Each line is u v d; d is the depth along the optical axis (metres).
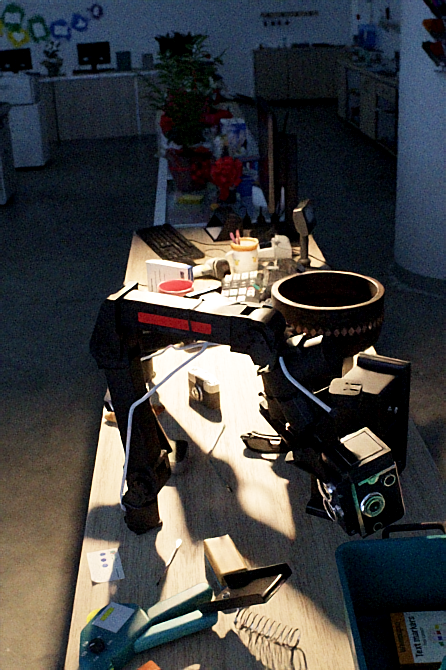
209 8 13.147
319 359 1.159
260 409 1.659
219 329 1.204
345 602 1.044
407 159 4.927
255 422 1.776
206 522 1.451
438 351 4.275
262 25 13.301
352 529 1.270
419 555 1.163
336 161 8.932
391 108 9.103
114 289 5.391
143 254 2.930
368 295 1.790
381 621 1.189
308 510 1.454
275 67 13.095
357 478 1.224
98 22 13.153
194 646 1.168
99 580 1.313
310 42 13.451
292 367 1.180
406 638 1.127
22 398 3.997
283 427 1.671
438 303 4.905
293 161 2.880
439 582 1.179
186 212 4.145
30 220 7.182
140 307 1.238
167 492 1.544
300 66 13.105
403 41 4.725
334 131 10.795
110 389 1.324
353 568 1.168
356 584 1.178
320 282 1.843
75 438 3.616
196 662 1.138
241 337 1.191
